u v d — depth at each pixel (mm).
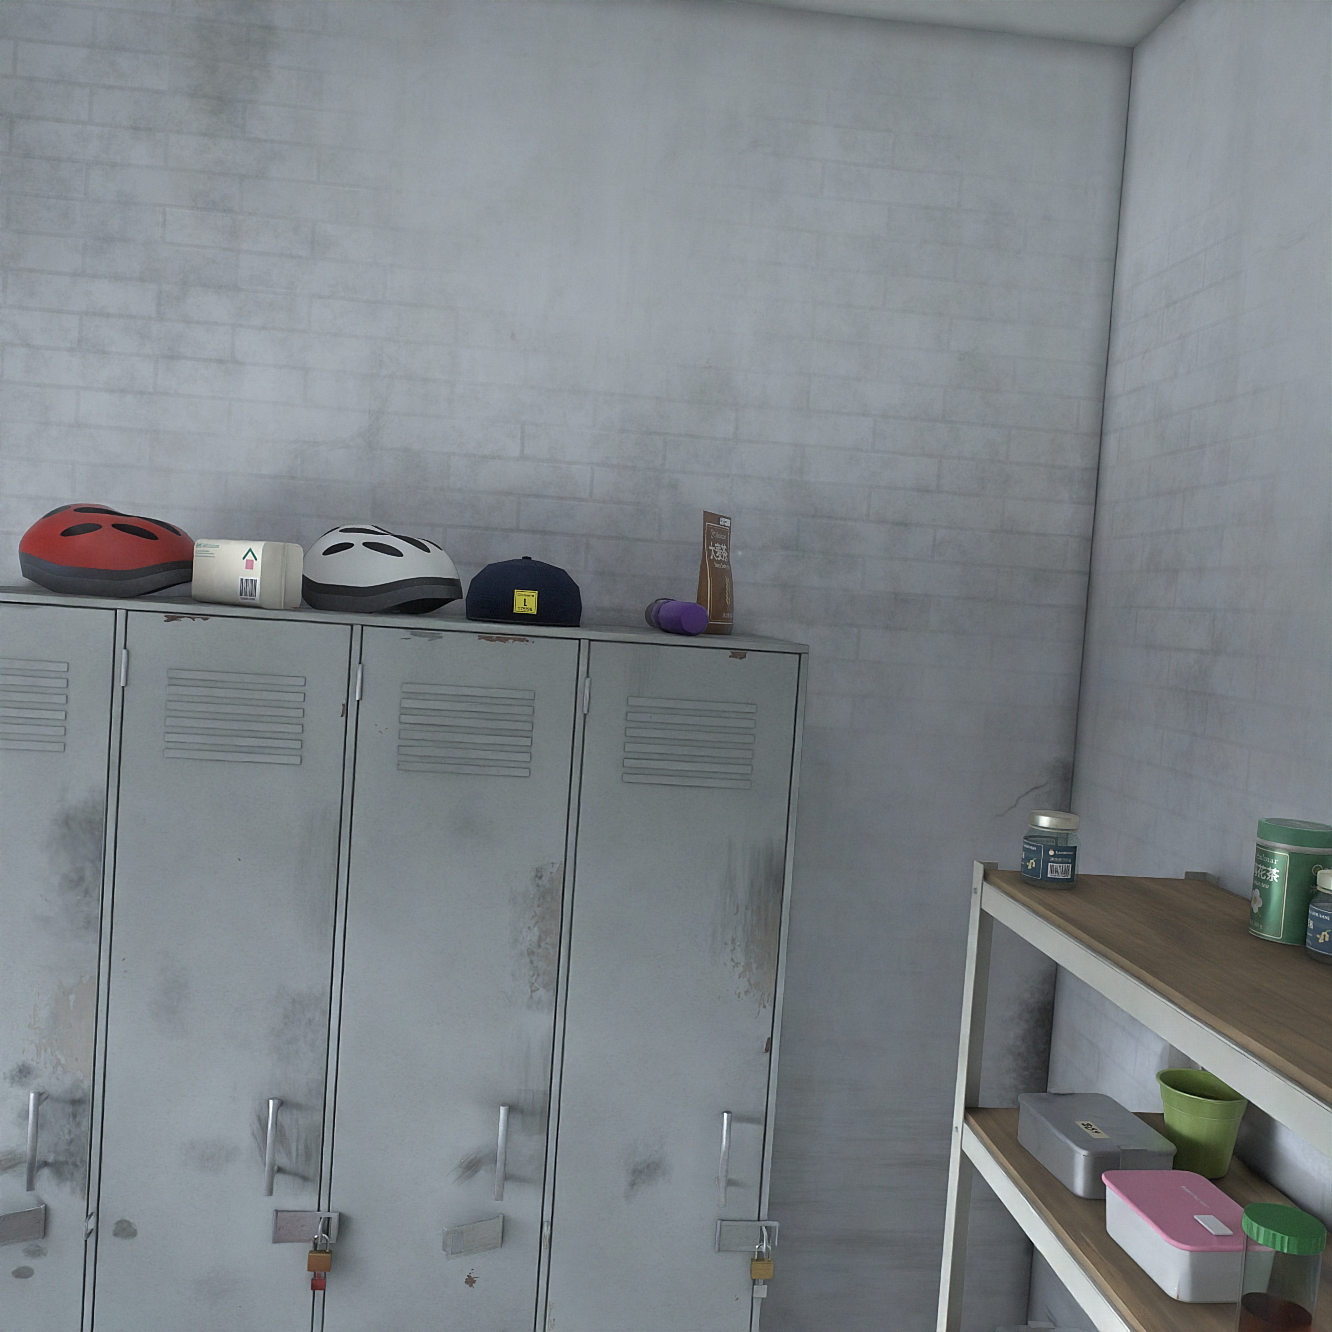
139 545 1889
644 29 2218
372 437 2212
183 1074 1786
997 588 2330
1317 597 1652
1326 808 1606
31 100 2131
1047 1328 1778
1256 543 1802
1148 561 2122
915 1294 2389
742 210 2250
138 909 1768
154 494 2184
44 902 1756
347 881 1798
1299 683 1679
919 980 2356
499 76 2199
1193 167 2054
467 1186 1832
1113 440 2283
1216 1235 1345
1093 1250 1434
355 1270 1824
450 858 1805
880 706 2322
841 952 2340
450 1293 1838
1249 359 1851
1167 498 2070
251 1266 1810
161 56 2146
